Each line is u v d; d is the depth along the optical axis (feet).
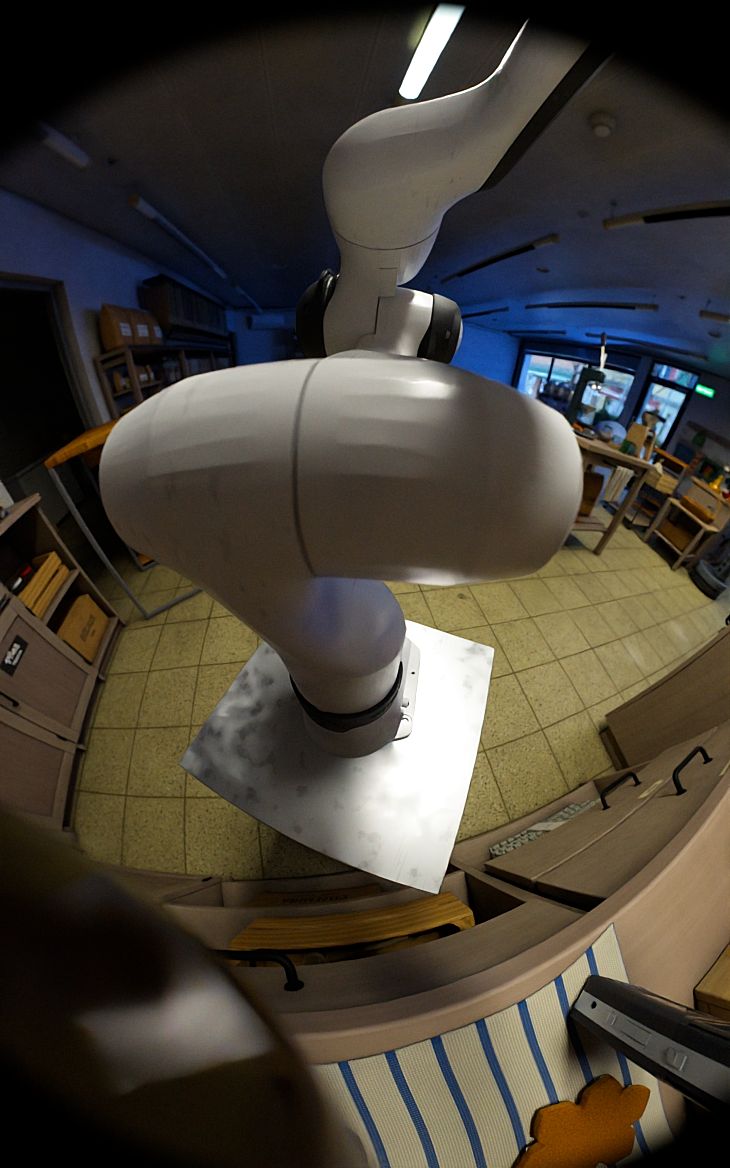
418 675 1.356
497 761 3.079
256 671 1.333
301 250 5.046
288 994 0.324
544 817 2.326
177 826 2.198
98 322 2.584
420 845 0.861
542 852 1.069
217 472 0.257
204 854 2.063
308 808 0.934
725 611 5.613
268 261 5.528
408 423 0.246
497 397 0.253
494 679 3.891
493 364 18.853
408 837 0.882
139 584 4.734
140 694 3.218
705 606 5.634
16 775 1.235
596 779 2.512
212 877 1.689
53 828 1.410
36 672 1.891
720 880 0.248
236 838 2.264
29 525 2.029
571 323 9.024
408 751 1.127
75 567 2.798
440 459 0.257
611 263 2.866
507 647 4.296
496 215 2.620
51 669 2.146
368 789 1.007
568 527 0.312
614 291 4.163
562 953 0.260
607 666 4.094
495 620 4.676
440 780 1.044
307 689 0.688
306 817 0.908
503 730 3.362
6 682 1.429
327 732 0.960
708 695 1.682
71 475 6.958
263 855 2.191
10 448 4.359
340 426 0.247
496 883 1.012
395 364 0.263
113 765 2.457
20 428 4.556
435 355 0.810
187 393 0.241
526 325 12.420
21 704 1.567
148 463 0.246
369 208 0.277
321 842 0.848
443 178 0.182
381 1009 0.227
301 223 3.401
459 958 0.431
